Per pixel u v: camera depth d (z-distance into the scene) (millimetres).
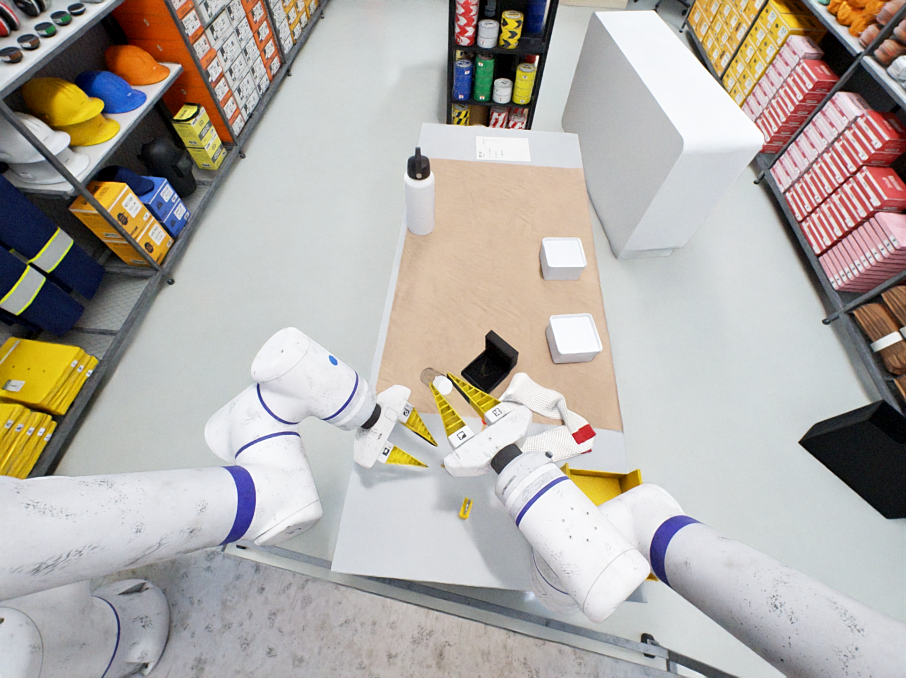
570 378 1013
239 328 2048
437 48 3679
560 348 983
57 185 1683
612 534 464
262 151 2819
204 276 2220
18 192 1577
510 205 1347
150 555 402
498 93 2463
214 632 746
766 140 2689
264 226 2433
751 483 1702
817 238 2245
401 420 756
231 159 2625
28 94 1671
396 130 2988
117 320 2056
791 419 1858
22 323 1690
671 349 2042
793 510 1649
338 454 1726
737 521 1622
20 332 1828
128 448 1719
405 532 821
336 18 3958
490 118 2649
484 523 833
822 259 2203
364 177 2696
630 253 2325
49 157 1492
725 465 1739
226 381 1892
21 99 1778
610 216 2353
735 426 1833
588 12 4169
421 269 1190
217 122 2588
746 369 1991
